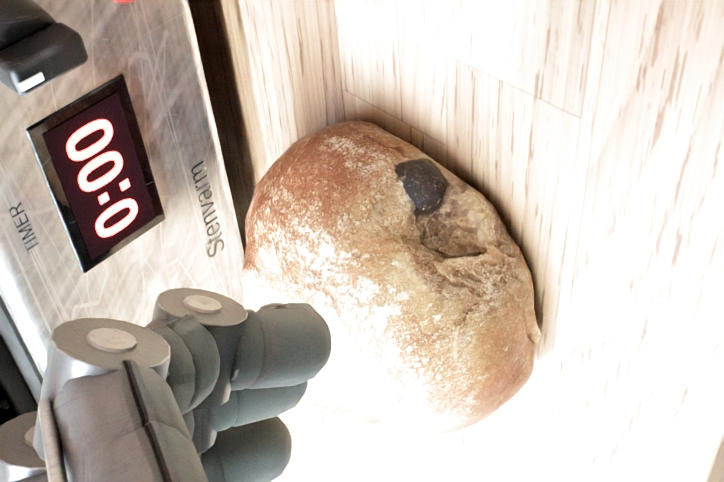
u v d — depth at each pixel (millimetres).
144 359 129
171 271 342
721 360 239
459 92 254
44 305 306
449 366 259
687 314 239
